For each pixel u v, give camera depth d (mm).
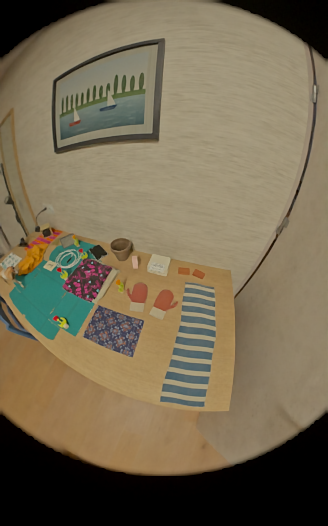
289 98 184
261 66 146
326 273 198
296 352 188
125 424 326
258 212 485
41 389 347
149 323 460
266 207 461
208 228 597
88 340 368
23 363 454
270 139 313
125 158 504
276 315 369
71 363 277
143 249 781
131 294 547
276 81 163
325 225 226
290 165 333
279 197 418
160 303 521
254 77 190
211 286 614
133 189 581
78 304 479
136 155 487
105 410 399
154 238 712
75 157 542
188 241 667
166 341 404
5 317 304
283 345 258
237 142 365
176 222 623
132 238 754
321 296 193
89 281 558
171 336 421
